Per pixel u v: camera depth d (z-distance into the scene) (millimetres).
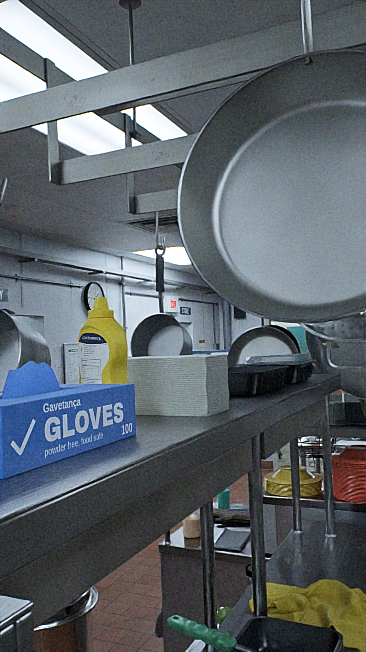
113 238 4748
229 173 636
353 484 2278
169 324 1492
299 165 602
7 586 433
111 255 5560
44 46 1689
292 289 577
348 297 551
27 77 1878
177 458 639
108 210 3761
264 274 593
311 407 1475
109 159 1125
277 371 1249
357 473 2271
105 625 3686
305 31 569
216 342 8073
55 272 4726
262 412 951
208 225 623
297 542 1634
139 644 3433
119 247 5197
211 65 733
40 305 4526
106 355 845
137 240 4883
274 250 594
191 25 1605
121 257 5665
